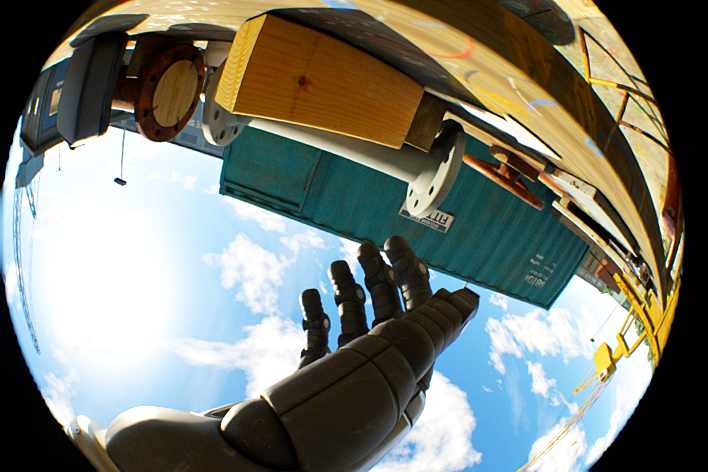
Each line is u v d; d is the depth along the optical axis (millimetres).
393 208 3236
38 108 1334
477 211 3172
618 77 396
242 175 3103
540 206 487
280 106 200
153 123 388
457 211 3195
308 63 189
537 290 3668
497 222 3190
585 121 95
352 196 3208
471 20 85
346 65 208
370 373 57
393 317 133
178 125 471
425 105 330
